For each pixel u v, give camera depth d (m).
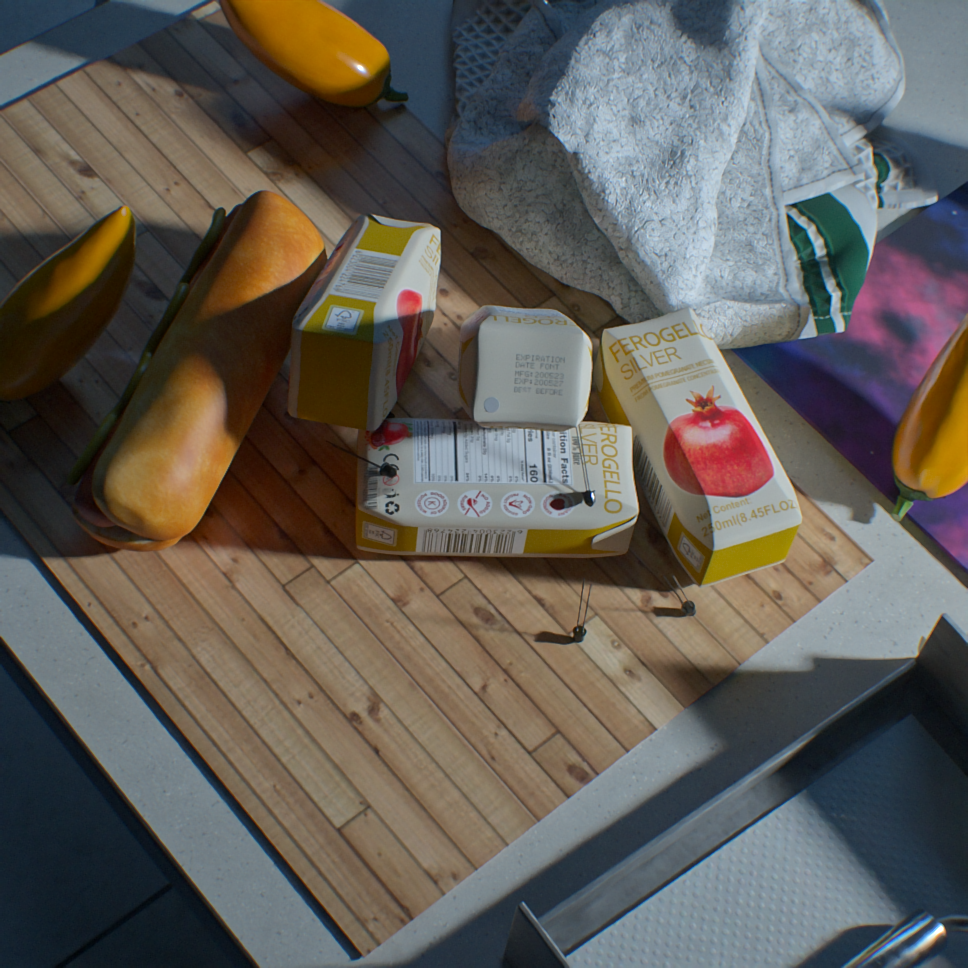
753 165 0.834
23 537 0.750
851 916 0.689
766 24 0.873
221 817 0.697
